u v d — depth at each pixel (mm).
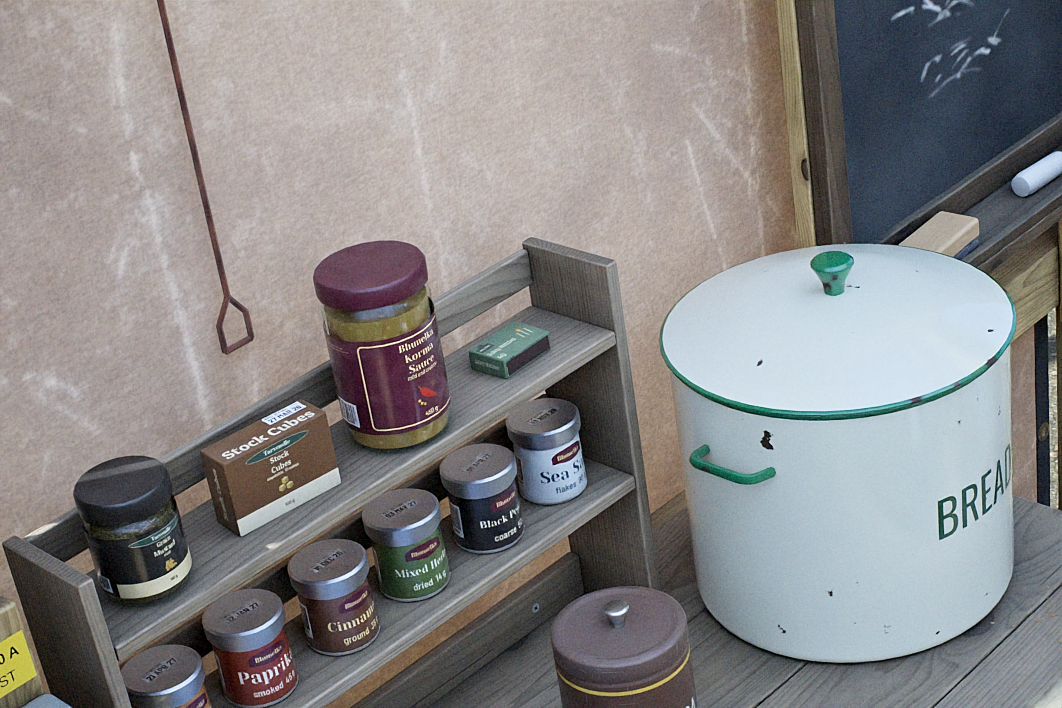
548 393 1642
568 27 1663
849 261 1558
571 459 1576
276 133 1466
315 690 1417
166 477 1286
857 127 1842
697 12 1777
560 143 1690
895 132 1890
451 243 1626
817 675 1585
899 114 1888
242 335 1489
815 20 1743
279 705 1407
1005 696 1527
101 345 1398
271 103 1456
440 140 1589
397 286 1373
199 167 1408
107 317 1396
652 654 1425
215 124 1423
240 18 1416
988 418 1531
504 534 1534
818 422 1482
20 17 1285
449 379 1517
